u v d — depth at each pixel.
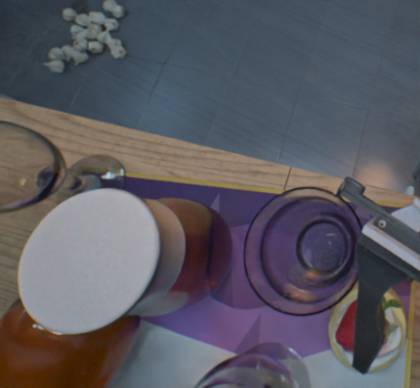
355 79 1.555
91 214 0.256
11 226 0.407
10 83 1.551
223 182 0.423
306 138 1.468
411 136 1.470
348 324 0.317
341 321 0.324
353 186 0.229
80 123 0.448
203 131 1.478
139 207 0.259
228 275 0.388
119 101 1.523
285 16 1.662
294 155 1.445
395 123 1.489
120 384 0.355
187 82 1.551
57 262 0.244
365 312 0.211
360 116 1.499
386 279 0.210
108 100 1.524
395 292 0.376
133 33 1.633
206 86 1.545
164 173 0.427
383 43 1.614
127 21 1.654
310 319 0.374
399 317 0.342
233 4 1.685
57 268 0.243
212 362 0.361
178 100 1.524
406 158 1.440
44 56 1.595
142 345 0.366
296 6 1.680
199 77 1.559
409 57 1.591
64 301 0.237
